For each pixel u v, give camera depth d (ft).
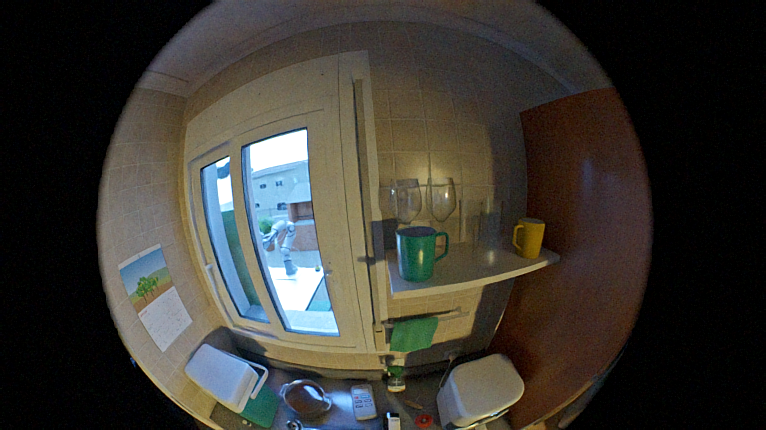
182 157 1.371
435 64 1.223
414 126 1.419
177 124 1.110
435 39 1.107
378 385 2.096
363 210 1.586
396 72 1.269
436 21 0.957
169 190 1.285
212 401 0.783
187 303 1.445
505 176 1.512
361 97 1.262
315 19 0.914
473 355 2.117
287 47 1.110
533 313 1.281
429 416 1.241
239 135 1.411
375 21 1.035
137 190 0.584
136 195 0.575
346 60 1.208
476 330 2.029
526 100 1.242
